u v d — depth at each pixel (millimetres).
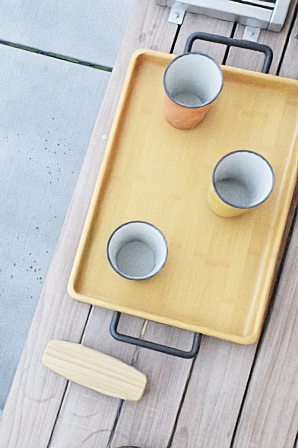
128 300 741
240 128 760
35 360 748
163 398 728
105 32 1675
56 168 1632
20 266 1603
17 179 1637
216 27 788
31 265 1600
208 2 771
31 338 752
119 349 741
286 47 783
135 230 687
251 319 723
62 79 1666
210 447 716
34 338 752
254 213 743
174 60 675
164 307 737
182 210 751
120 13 1678
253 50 747
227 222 745
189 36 754
